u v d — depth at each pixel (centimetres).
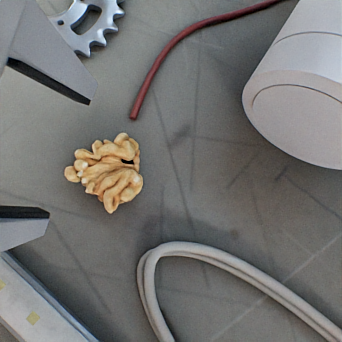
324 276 15.0
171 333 13.9
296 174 16.1
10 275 13.0
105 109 16.1
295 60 11.9
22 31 8.0
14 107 15.8
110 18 16.9
